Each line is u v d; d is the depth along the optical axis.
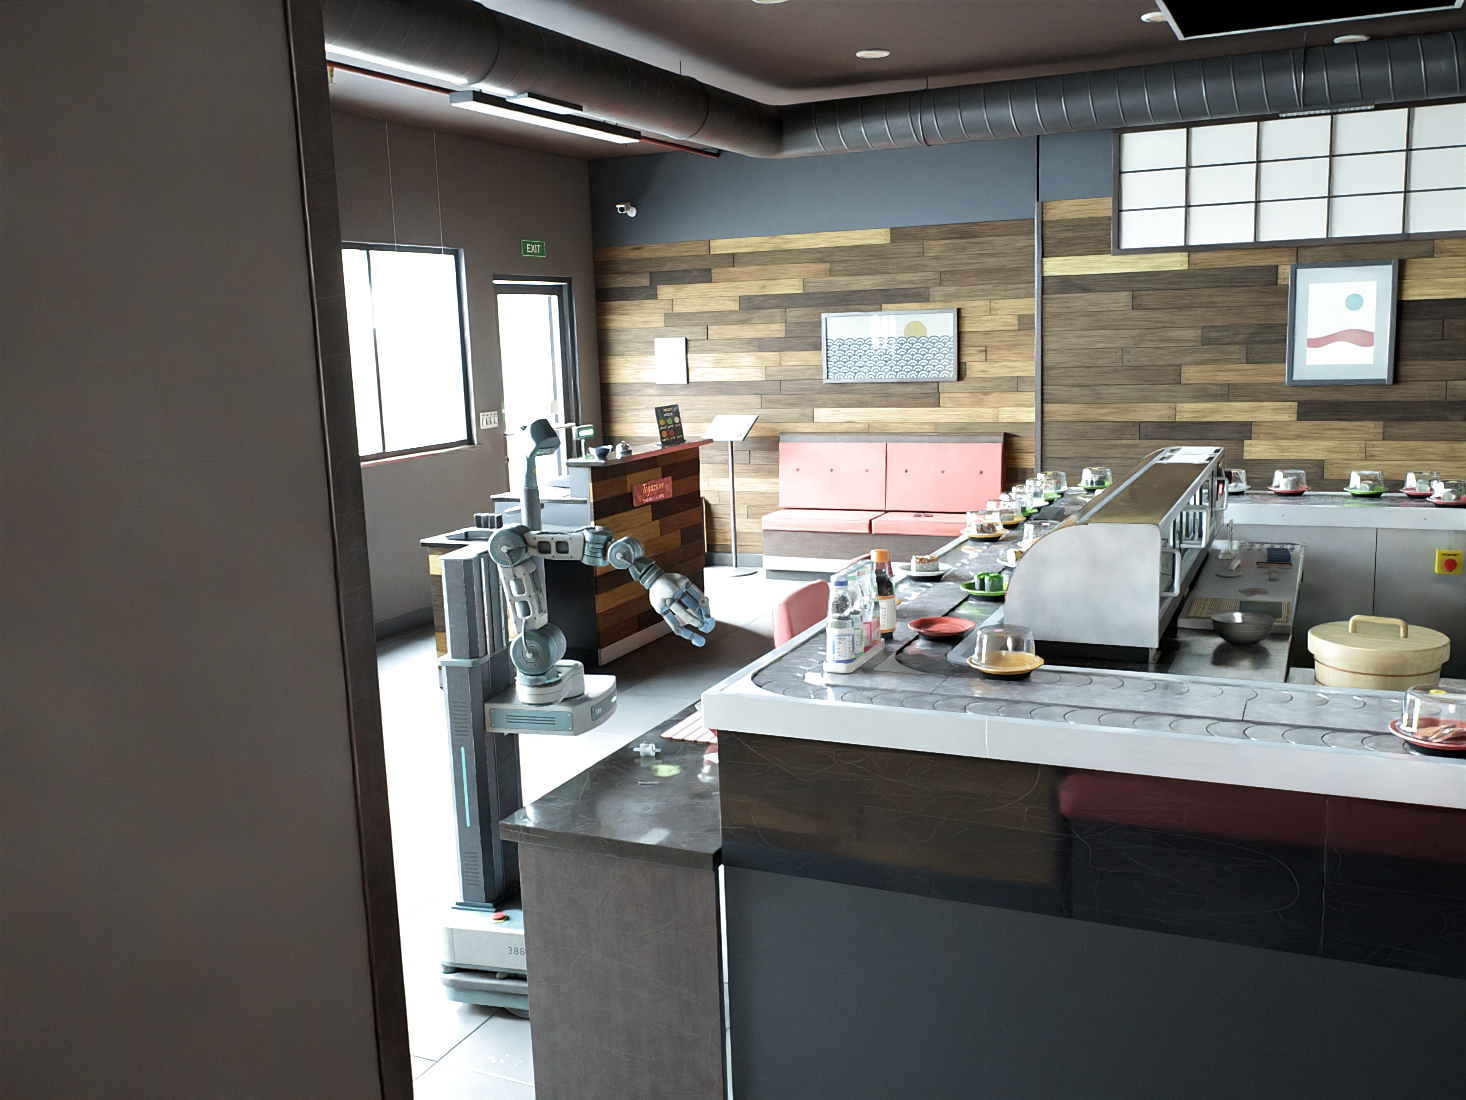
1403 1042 2.111
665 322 9.540
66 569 0.772
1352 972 2.126
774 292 9.148
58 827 0.774
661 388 9.645
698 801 2.862
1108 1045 2.321
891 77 6.756
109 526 0.798
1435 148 6.266
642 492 7.164
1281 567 3.895
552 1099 2.862
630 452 6.999
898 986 2.476
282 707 0.937
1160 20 5.607
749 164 9.062
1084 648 3.050
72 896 0.785
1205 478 3.795
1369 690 2.386
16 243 0.735
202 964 0.878
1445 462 6.535
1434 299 6.438
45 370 0.755
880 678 2.582
